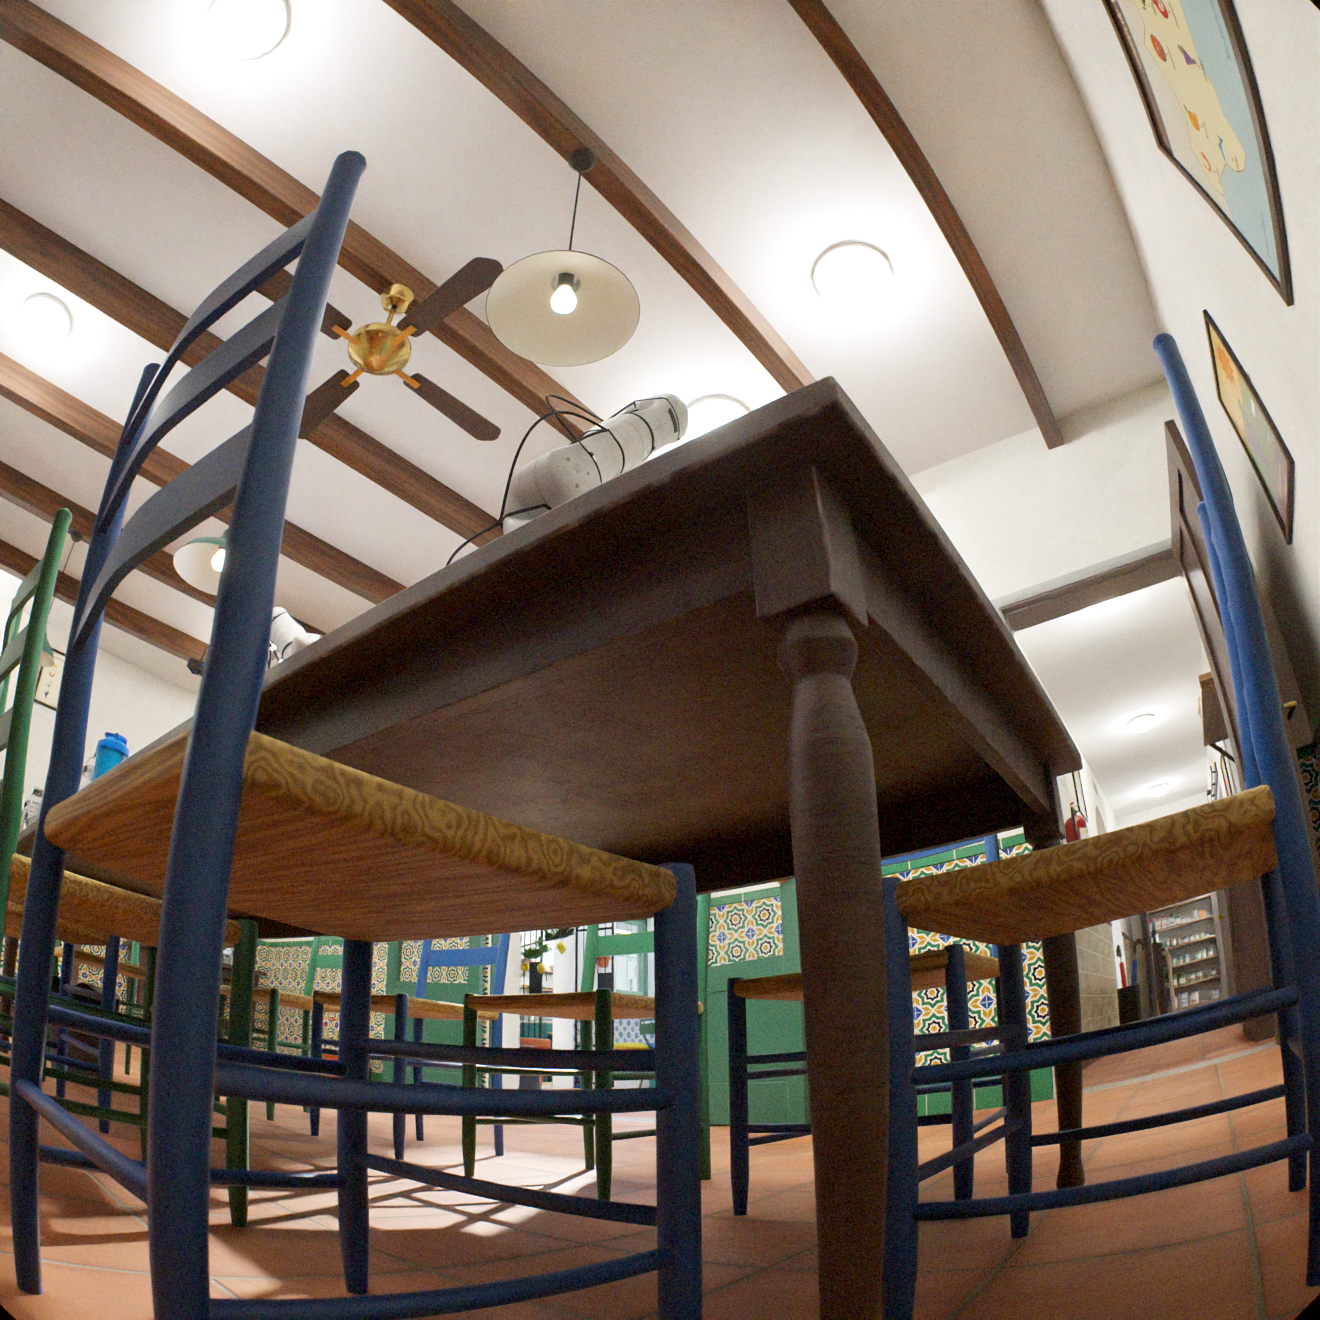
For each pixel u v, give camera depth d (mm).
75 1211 602
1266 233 1150
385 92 2147
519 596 786
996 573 3492
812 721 536
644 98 2250
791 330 3180
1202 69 968
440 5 1803
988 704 961
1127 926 7422
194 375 547
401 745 1117
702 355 3313
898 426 3667
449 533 4382
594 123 2335
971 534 3644
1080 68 1820
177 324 2849
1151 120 1454
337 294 2919
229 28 1732
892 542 711
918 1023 2923
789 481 622
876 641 693
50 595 899
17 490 3561
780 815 1405
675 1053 553
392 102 2187
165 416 543
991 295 2761
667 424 1413
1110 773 7095
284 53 1932
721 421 3562
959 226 2495
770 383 3452
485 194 2573
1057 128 2195
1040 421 3357
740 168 2502
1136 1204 764
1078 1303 482
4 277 2450
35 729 4801
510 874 504
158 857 529
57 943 2361
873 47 2027
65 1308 337
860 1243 377
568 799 1315
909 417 3610
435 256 2805
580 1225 1111
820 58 2086
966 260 2627
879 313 3076
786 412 588
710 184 2566
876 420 3638
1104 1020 4630
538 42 2039
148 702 5724
